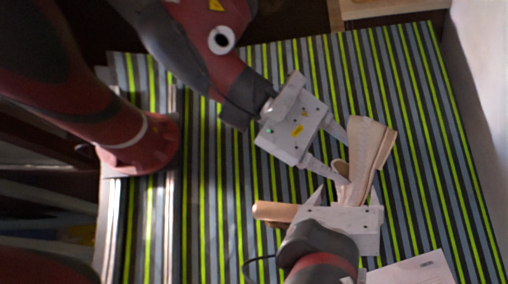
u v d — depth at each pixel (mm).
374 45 1065
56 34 660
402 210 896
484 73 946
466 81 1105
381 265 851
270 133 556
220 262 856
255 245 869
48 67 660
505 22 771
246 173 932
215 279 843
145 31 469
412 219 888
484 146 1040
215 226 885
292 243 380
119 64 1041
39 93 688
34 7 644
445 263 852
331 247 394
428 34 1079
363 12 1086
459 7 1048
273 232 880
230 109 542
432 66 1039
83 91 703
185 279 843
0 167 1334
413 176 926
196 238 876
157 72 1038
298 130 585
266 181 924
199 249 867
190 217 894
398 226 883
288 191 915
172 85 1025
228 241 873
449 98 1002
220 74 502
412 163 938
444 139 960
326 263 365
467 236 873
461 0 1021
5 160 1331
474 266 849
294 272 360
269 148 577
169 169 908
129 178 930
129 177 931
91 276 513
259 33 2204
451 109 991
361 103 999
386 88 1014
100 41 1582
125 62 1044
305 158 594
